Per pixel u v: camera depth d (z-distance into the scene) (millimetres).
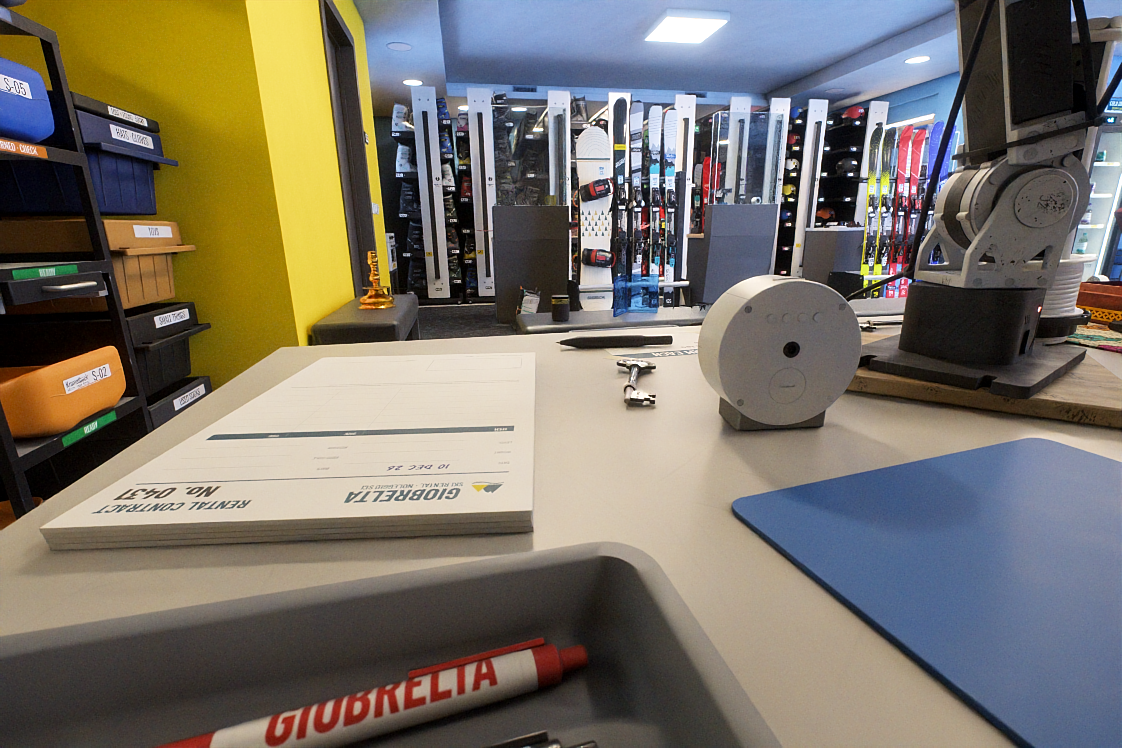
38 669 129
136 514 224
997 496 245
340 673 146
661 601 142
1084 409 335
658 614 139
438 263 5893
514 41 5034
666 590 146
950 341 415
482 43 5075
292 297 2003
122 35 1689
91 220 1401
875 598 180
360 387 401
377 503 230
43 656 129
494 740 131
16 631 175
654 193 4226
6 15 1159
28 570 207
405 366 461
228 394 428
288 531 222
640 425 348
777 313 313
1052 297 535
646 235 7229
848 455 298
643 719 135
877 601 178
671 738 127
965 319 405
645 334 641
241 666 141
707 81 6530
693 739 119
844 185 7122
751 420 333
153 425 1609
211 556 214
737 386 324
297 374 441
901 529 220
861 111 6545
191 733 134
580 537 223
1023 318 388
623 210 4241
